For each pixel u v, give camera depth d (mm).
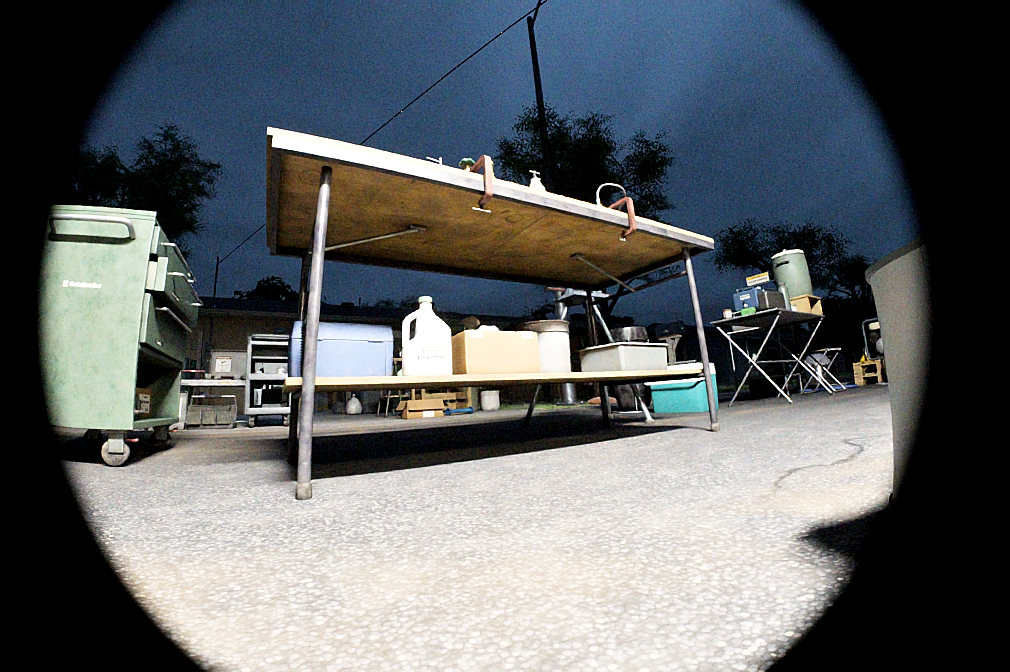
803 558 368
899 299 288
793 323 3371
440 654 283
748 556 404
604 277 2229
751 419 1900
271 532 591
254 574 429
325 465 1300
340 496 847
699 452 1128
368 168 1009
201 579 400
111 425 1123
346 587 405
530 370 1324
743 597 319
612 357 1667
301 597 378
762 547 420
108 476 961
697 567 399
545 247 1725
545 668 259
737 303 4318
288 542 547
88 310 1146
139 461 1309
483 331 1283
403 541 555
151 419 1515
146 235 1282
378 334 1287
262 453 1652
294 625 321
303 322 1082
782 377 4370
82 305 1137
